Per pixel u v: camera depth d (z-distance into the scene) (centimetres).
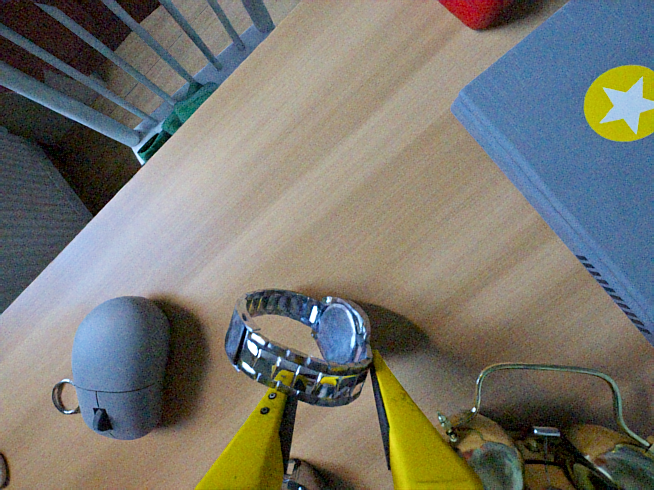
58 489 22.5
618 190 13.8
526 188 15.6
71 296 21.9
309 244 18.8
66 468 22.3
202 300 20.1
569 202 14.1
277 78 19.0
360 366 11.4
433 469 7.5
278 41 18.9
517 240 16.8
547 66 14.2
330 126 18.4
